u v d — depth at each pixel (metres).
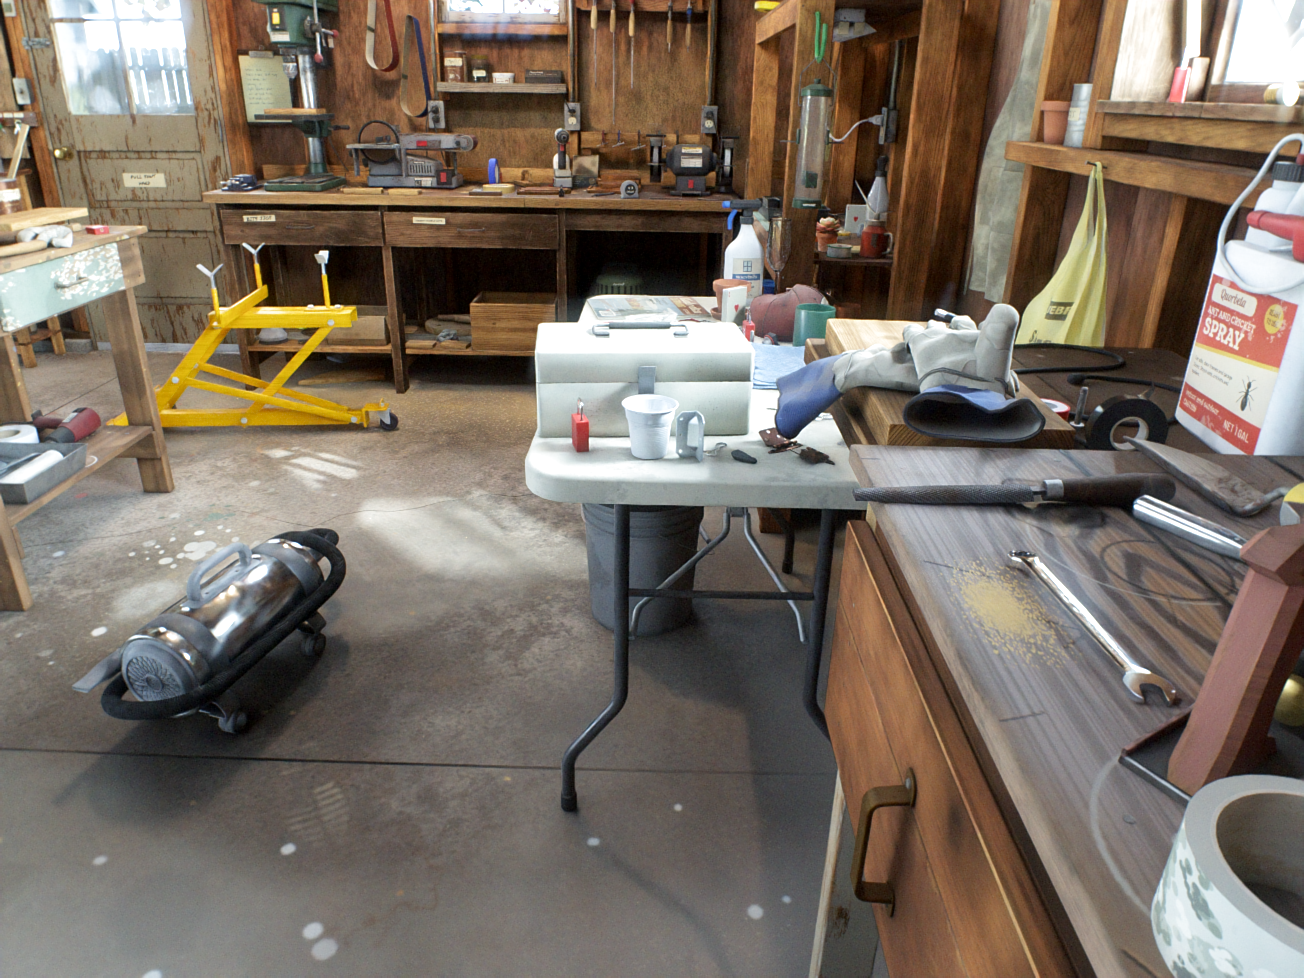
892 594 0.698
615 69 3.995
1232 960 0.295
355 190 3.563
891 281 2.443
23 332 4.102
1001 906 0.436
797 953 1.394
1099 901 0.351
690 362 1.344
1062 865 0.372
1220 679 0.387
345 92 4.044
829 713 0.880
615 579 1.466
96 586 2.366
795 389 1.041
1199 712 0.397
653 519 2.057
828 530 1.420
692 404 1.372
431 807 1.666
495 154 4.149
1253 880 0.360
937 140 2.273
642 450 1.295
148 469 2.884
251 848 1.562
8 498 2.258
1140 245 1.576
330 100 4.058
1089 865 0.369
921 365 0.911
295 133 4.117
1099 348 1.315
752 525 2.788
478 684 2.017
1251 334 0.862
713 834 1.620
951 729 0.550
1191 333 1.373
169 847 1.557
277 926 1.416
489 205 3.548
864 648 0.740
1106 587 0.583
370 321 3.823
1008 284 1.961
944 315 1.258
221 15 3.837
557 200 3.538
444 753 1.804
